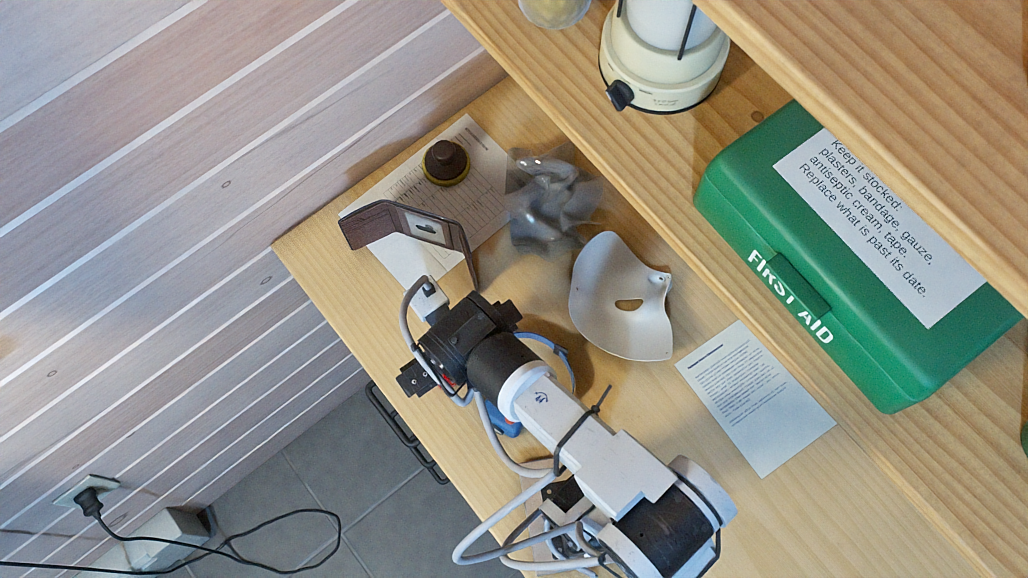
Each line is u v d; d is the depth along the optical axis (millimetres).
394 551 1907
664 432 1104
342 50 984
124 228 979
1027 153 461
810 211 679
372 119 1140
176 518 1773
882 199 681
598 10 850
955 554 1051
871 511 1069
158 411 1400
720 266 762
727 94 817
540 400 719
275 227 1190
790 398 1115
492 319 779
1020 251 443
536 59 833
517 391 723
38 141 789
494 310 780
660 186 788
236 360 1441
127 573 1694
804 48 484
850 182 686
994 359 731
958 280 658
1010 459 704
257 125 987
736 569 1050
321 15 913
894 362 649
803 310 717
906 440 710
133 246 1008
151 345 1215
